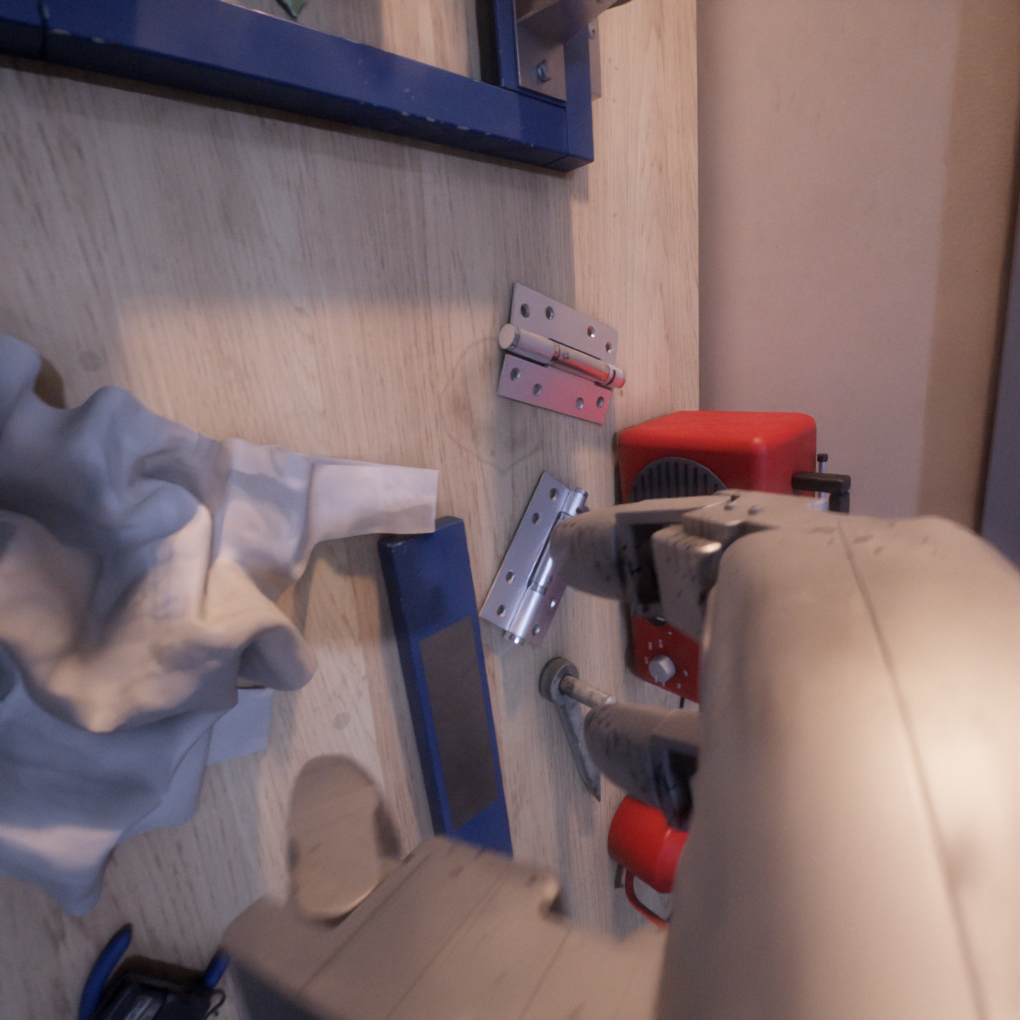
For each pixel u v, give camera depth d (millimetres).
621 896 652
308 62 281
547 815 539
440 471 404
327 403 342
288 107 299
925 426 492
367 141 337
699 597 106
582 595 531
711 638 67
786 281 551
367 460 365
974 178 431
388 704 400
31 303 246
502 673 473
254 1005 65
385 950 62
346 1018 55
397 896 69
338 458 351
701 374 639
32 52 229
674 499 140
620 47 471
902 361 494
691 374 608
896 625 51
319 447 342
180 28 244
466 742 428
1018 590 52
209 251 289
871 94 467
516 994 54
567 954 57
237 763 333
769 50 515
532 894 65
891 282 487
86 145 251
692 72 542
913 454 504
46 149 242
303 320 326
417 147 359
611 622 568
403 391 376
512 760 495
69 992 289
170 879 316
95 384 265
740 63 536
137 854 303
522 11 361
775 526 93
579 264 472
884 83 459
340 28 318
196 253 285
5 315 240
